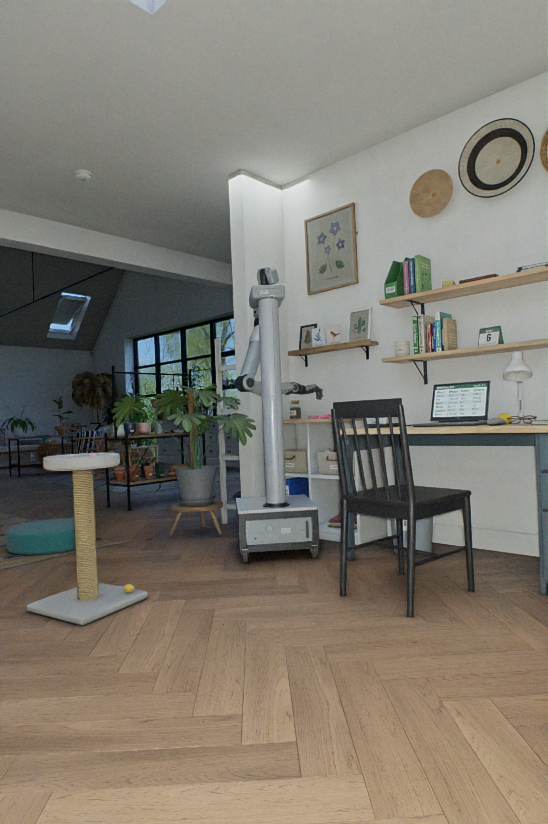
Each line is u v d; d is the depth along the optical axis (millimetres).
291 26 2415
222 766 1242
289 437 3981
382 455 2220
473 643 1848
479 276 3082
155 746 1329
